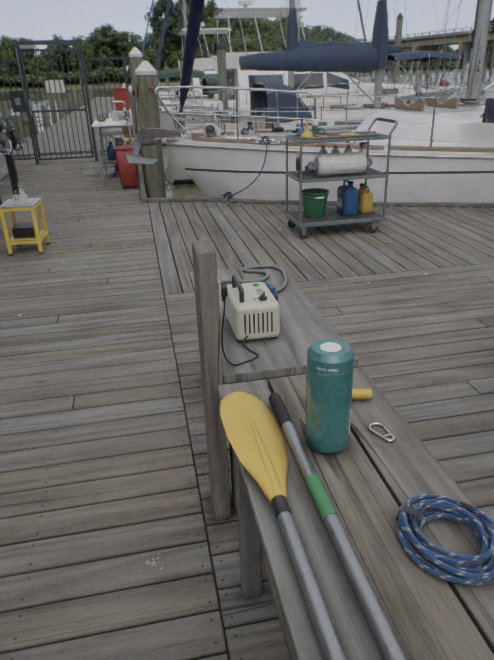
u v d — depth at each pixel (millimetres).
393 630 939
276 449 1369
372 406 1566
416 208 6652
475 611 967
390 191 7051
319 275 4563
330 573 1049
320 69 13085
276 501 1186
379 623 917
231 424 1442
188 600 1771
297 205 6985
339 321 3711
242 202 7191
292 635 937
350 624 951
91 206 7278
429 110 7741
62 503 2192
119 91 10245
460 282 4318
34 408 2834
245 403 1546
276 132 8751
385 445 1402
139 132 7332
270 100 12316
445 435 2528
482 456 2383
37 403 2877
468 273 4505
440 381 2965
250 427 1438
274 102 12347
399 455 1364
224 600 1766
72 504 2185
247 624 1700
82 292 4367
